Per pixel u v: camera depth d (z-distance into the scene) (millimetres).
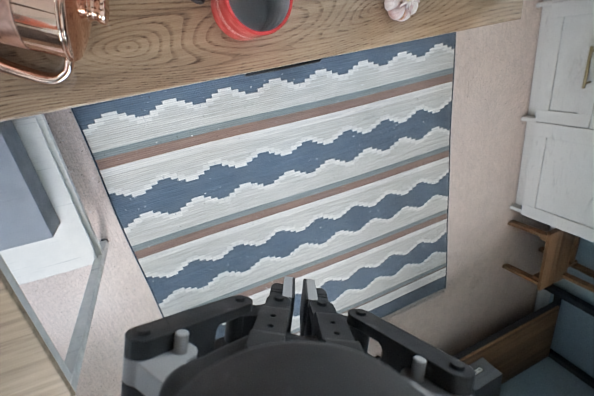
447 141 1668
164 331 122
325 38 517
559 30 1513
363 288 1809
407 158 1609
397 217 1721
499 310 2430
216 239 1380
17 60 391
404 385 72
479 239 2050
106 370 1406
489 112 1713
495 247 2141
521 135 1864
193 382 74
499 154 1851
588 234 1664
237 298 156
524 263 2336
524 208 1943
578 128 1562
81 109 1050
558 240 1927
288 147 1358
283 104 1288
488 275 2222
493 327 2483
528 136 1857
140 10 418
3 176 833
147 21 425
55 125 1043
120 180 1164
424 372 123
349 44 535
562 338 2485
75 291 1243
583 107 1518
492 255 2159
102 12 345
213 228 1357
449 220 1886
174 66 453
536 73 1719
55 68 406
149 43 434
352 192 1557
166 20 432
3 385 586
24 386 601
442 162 1705
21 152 881
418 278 1954
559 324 2473
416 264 1904
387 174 1597
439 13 576
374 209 1644
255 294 1553
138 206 1217
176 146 1194
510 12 631
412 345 134
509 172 1936
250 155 1309
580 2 1412
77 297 1254
